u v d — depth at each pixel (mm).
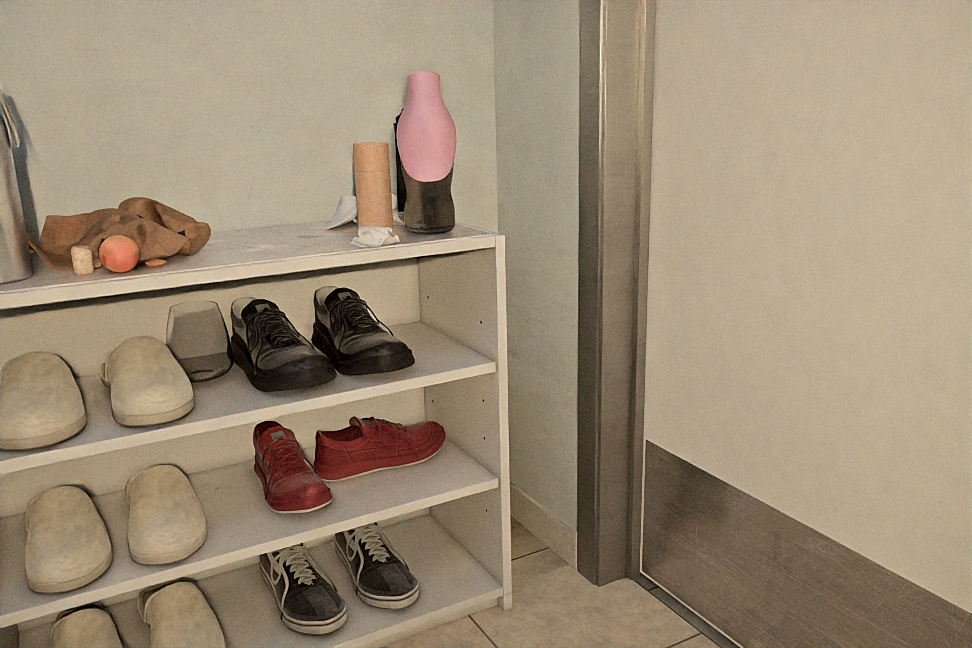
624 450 1349
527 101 1364
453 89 1413
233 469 1326
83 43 1129
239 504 1211
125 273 964
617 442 1337
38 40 1103
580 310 1306
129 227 1029
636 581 1405
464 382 1333
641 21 1172
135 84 1172
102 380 1162
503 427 1250
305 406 1090
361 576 1294
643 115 1201
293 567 1266
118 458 1255
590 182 1230
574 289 1326
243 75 1240
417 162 1132
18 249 926
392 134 1377
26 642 1213
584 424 1346
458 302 1307
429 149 1122
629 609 1330
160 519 1070
